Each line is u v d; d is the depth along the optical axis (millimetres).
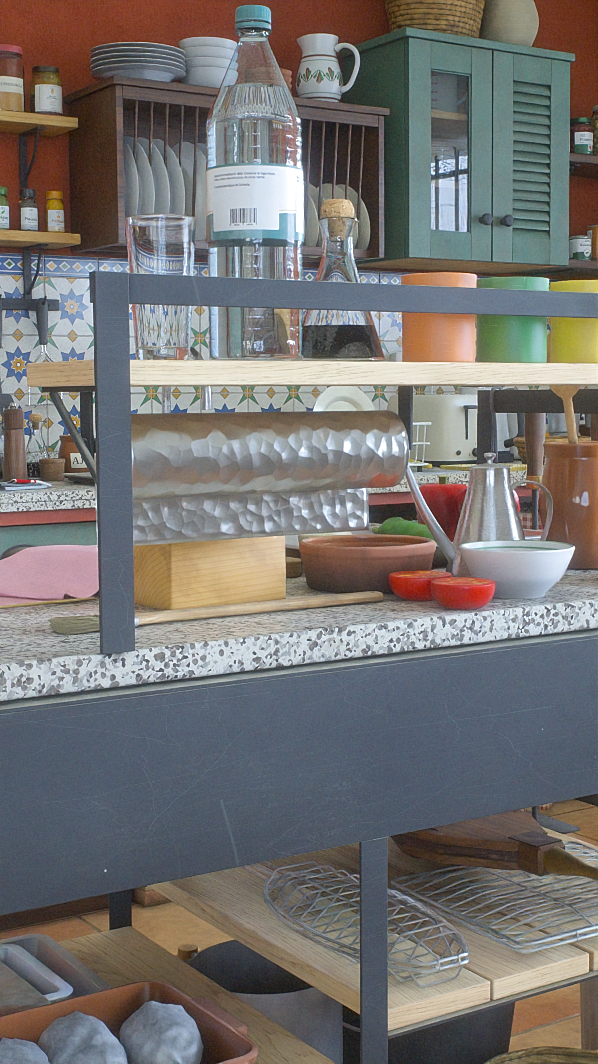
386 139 3901
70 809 1202
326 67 3801
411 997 1431
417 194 3850
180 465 1283
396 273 4190
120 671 1227
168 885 1776
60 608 1478
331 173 3996
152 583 1474
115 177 3430
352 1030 1835
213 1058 1434
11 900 1180
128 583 1217
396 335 4206
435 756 1403
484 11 4117
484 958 1529
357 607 1470
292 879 1787
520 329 1488
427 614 1419
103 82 3432
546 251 4102
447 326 1432
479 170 3954
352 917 1647
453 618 1414
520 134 4034
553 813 3938
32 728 1178
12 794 1173
